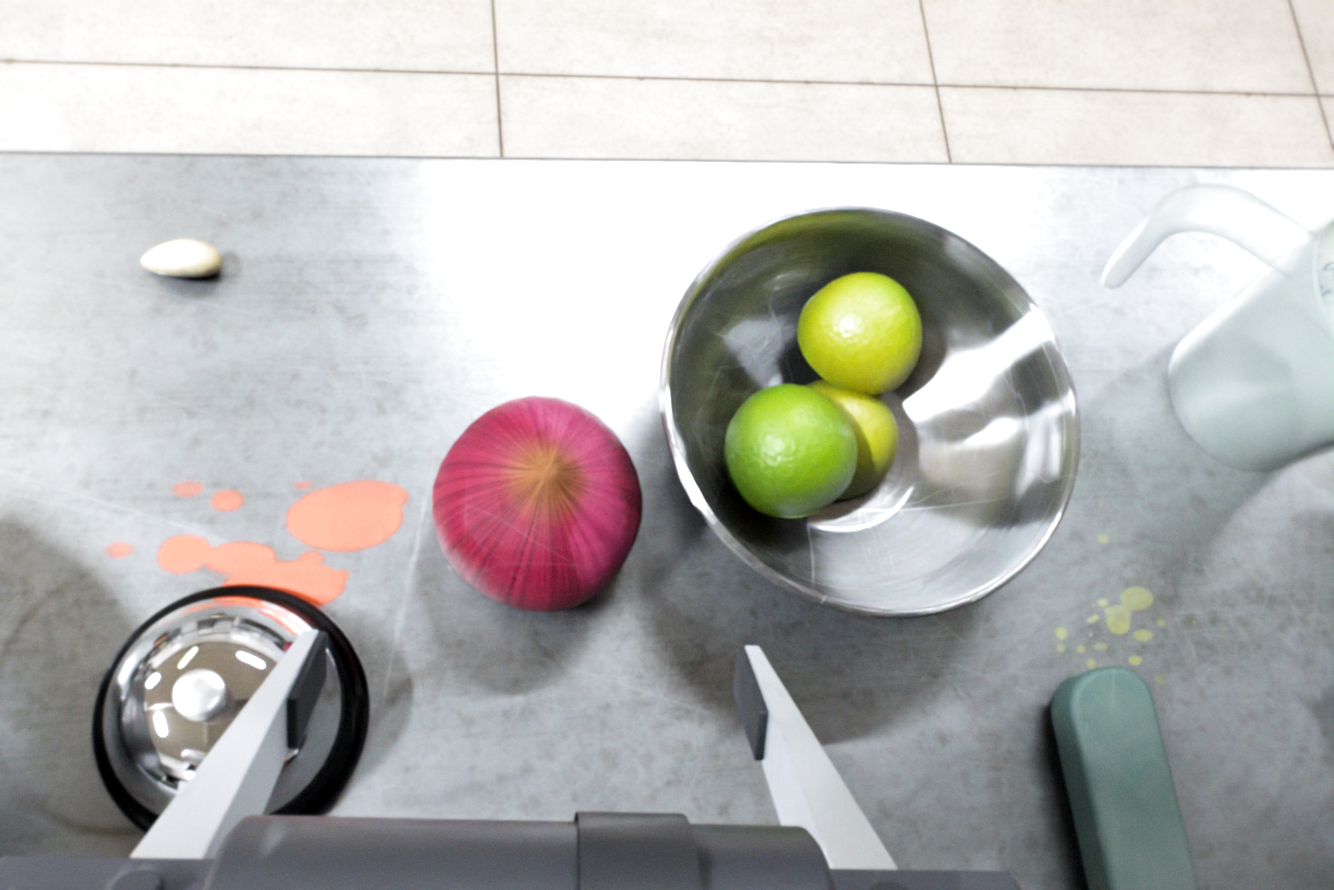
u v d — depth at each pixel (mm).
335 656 379
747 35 1577
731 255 409
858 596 403
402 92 1461
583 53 1524
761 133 1533
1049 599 440
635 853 129
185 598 381
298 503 403
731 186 472
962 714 421
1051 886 407
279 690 233
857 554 423
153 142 1383
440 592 402
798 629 420
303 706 240
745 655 269
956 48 1631
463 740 389
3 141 1352
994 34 1650
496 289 441
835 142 1548
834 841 195
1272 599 456
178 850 178
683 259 458
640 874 126
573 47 1524
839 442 394
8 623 376
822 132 1549
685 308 396
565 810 387
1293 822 430
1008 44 1649
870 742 412
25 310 408
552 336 439
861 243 435
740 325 435
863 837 197
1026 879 406
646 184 465
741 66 1560
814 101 1563
